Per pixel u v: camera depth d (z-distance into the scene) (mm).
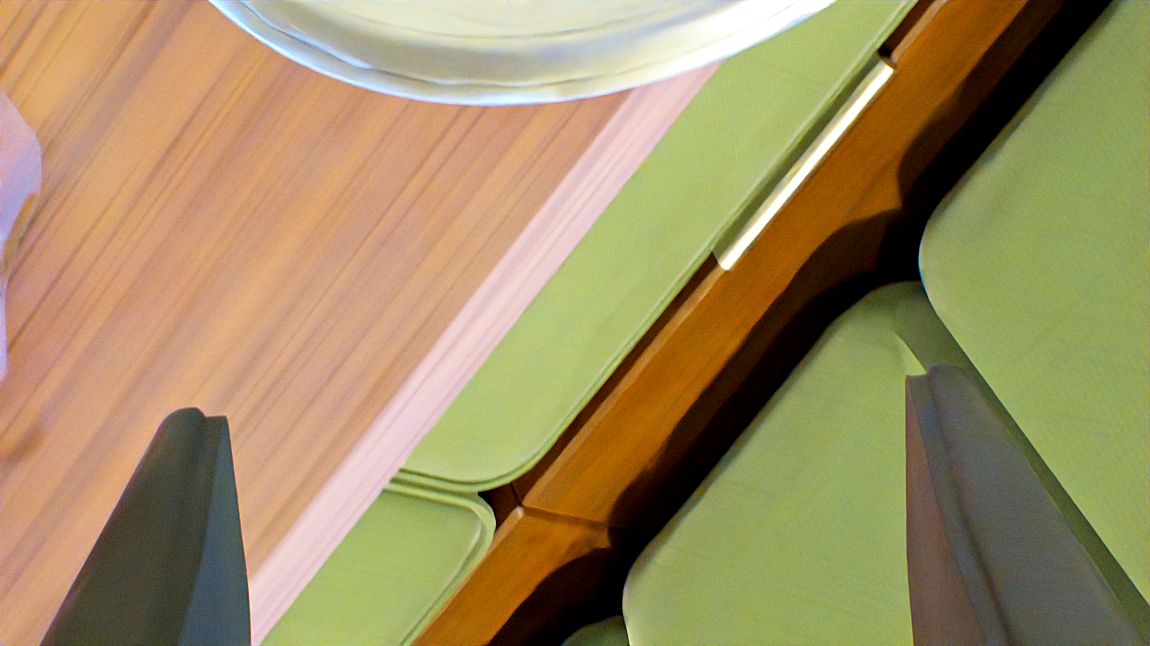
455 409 931
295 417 469
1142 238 835
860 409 896
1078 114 857
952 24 904
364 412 474
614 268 910
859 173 935
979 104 933
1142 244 835
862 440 894
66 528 468
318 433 473
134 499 142
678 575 942
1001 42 917
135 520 141
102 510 468
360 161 436
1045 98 867
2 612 476
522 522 995
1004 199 871
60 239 426
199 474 145
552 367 933
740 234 926
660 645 944
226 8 330
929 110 926
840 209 943
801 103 892
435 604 1009
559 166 452
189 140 422
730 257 929
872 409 893
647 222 901
